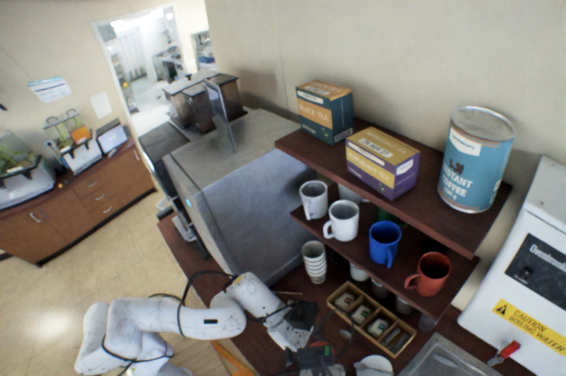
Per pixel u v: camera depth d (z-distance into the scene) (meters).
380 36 0.615
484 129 0.434
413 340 0.906
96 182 2.471
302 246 1.151
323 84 0.710
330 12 0.674
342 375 0.527
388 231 0.772
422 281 0.634
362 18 0.618
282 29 0.847
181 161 0.835
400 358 0.860
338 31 0.696
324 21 0.708
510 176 0.551
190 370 0.928
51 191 2.172
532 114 0.440
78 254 2.424
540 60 0.372
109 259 2.370
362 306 1.000
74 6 2.016
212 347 1.019
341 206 0.840
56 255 2.398
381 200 0.560
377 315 0.998
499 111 0.498
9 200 2.046
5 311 1.930
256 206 0.880
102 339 0.442
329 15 0.682
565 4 0.310
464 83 0.529
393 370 0.829
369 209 0.923
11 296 2.045
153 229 2.677
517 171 0.530
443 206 0.531
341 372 0.542
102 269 2.267
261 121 0.979
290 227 1.043
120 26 5.860
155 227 2.697
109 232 2.676
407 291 0.688
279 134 0.894
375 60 0.669
